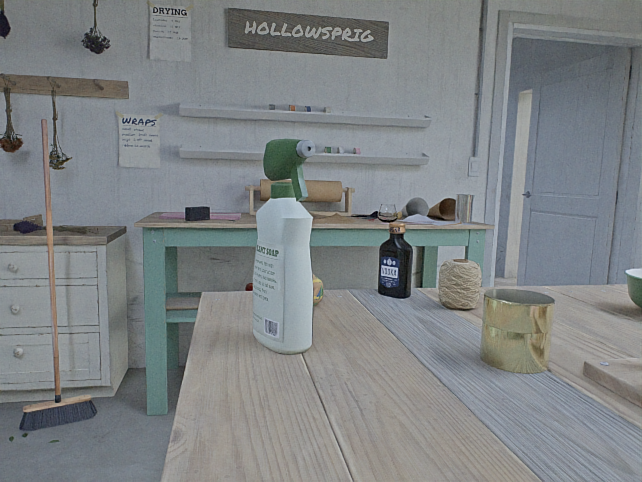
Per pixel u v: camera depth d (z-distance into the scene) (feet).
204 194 9.022
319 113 8.834
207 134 8.885
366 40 9.112
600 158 11.583
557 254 13.035
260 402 1.597
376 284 9.889
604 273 11.487
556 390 1.747
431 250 9.852
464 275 2.705
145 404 7.794
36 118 8.335
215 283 9.286
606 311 2.834
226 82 8.821
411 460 1.292
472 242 8.031
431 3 9.307
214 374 1.808
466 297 2.725
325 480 1.198
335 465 1.261
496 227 10.163
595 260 11.725
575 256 12.392
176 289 9.025
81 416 7.230
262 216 2.056
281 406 1.573
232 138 8.976
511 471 1.255
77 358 7.647
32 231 7.420
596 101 11.695
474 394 1.697
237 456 1.290
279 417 1.502
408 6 9.235
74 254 7.409
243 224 7.204
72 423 7.155
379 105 9.394
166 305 7.900
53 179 8.516
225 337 2.217
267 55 8.887
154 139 8.713
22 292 7.348
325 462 1.273
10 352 7.452
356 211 9.601
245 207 9.193
